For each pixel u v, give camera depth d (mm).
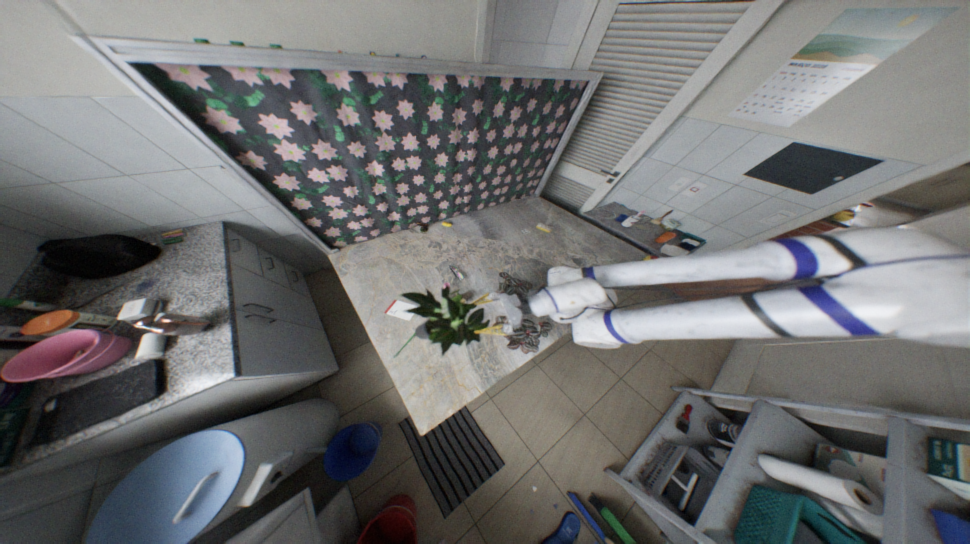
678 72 1131
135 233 1023
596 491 1068
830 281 389
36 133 680
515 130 1160
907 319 307
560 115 1236
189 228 1080
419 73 696
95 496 618
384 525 941
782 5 895
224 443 679
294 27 754
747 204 1284
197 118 571
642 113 1325
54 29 568
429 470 1071
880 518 647
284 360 914
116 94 692
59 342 617
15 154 692
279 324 1045
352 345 1481
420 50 976
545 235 1480
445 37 981
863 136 916
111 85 675
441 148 1026
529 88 988
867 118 889
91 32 594
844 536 656
